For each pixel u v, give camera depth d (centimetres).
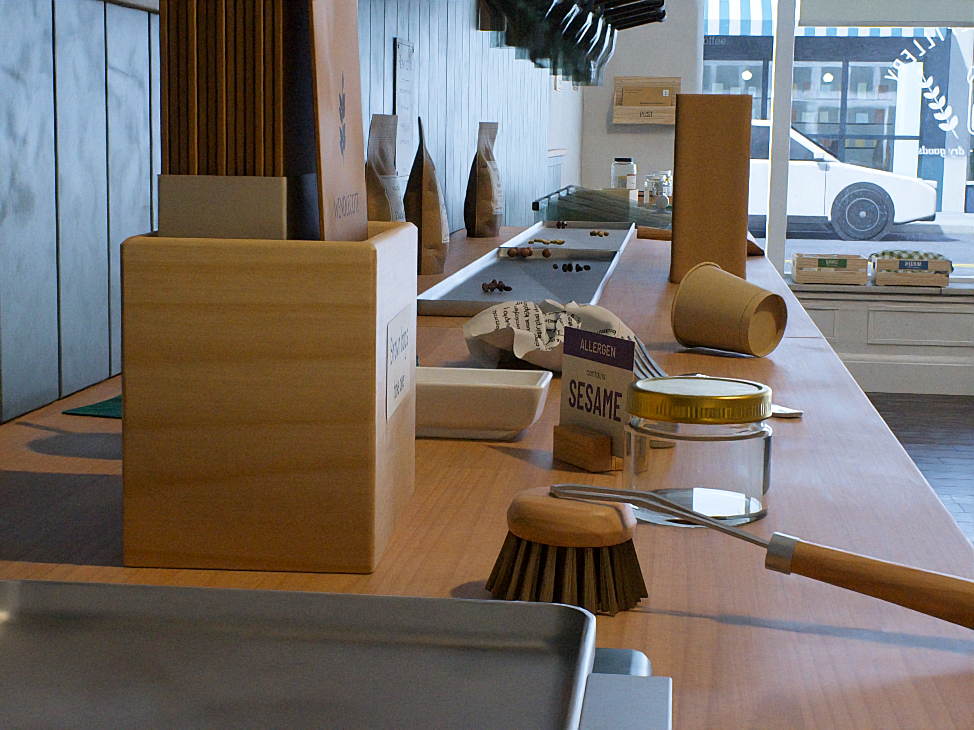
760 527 77.0
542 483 85.8
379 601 46.5
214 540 67.7
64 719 39.8
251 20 66.6
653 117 727.9
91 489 82.6
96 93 113.2
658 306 175.7
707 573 68.7
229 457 67.3
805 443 98.4
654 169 738.9
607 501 63.7
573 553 62.3
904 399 719.4
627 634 60.1
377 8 215.5
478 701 41.5
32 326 103.2
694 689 54.3
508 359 131.1
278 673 43.4
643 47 732.7
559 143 599.2
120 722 39.6
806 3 746.6
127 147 120.0
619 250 238.1
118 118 117.9
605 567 62.5
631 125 737.5
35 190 103.0
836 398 115.6
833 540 74.8
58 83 106.3
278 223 67.4
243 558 67.8
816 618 62.6
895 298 733.3
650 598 64.9
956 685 55.3
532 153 448.1
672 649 58.5
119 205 118.6
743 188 200.8
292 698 41.5
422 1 252.1
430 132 264.3
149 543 67.9
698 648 58.7
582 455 89.4
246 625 46.9
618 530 62.6
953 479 551.7
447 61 280.8
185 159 67.4
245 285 66.3
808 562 60.7
